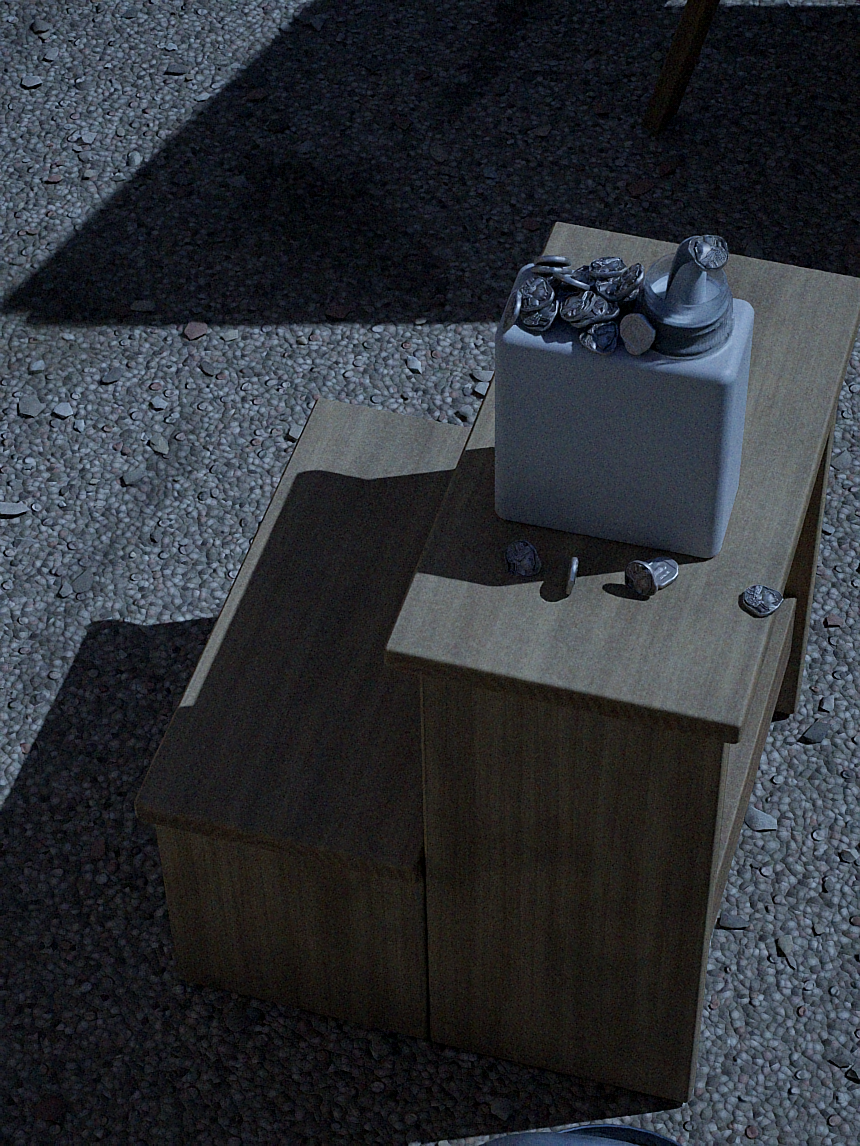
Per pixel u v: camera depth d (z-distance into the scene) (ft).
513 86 9.492
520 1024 6.855
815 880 7.357
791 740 7.656
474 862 6.415
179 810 6.571
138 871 7.408
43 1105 6.924
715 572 6.021
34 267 8.941
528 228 9.013
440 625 5.936
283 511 7.184
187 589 8.048
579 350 5.701
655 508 5.962
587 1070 6.921
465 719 6.039
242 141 9.328
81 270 8.929
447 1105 6.931
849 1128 6.872
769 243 8.966
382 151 9.280
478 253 8.955
